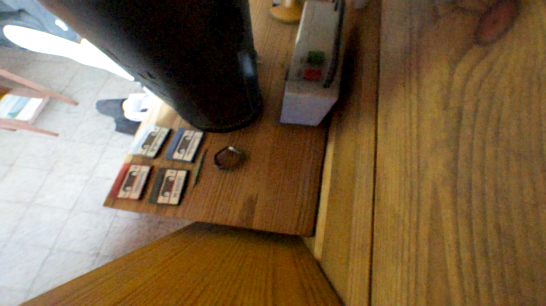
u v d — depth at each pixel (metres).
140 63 0.189
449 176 0.113
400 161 0.161
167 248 0.280
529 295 0.071
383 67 0.229
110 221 1.144
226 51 0.199
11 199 1.196
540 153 0.076
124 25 0.144
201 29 0.164
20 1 0.446
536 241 0.072
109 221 1.144
